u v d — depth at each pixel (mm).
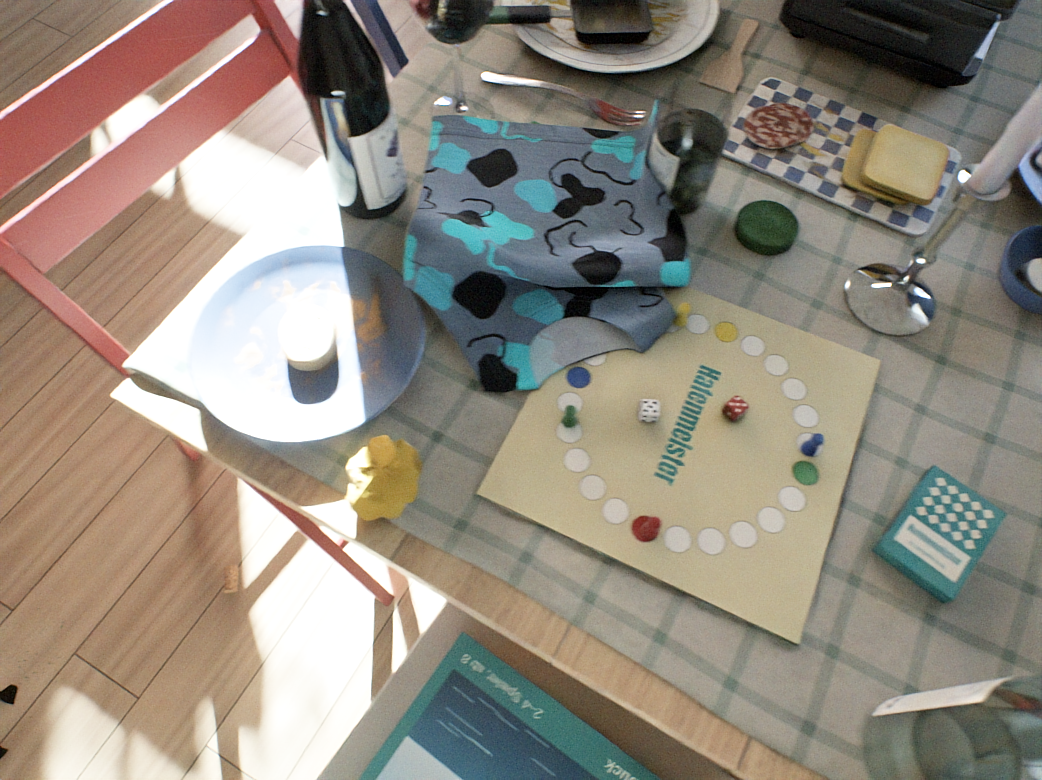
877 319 686
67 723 1207
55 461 1415
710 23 854
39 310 1572
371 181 693
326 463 621
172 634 1272
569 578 579
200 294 694
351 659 1256
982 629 566
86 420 1456
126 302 1585
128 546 1341
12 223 745
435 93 826
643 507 602
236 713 1216
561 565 583
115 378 1499
